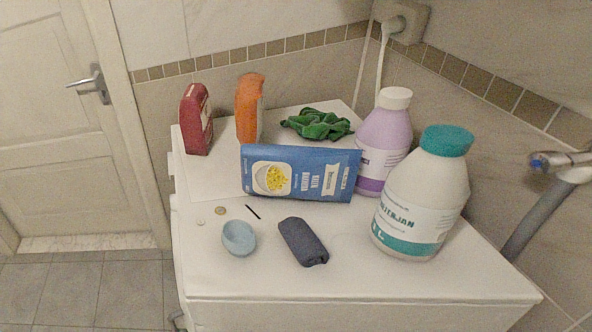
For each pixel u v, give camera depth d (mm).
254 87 710
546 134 456
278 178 632
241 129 744
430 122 668
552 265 475
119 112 1096
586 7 389
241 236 635
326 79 923
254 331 621
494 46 509
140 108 1086
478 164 572
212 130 900
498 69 509
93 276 1581
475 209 593
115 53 960
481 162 565
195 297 572
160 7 869
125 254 1631
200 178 802
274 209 664
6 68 1200
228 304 570
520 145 494
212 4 843
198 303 585
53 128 1352
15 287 1668
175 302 1355
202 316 615
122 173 1453
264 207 675
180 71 978
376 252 535
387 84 788
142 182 1295
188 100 776
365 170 591
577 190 429
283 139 830
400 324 522
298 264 558
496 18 499
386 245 516
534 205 455
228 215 686
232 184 754
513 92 491
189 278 596
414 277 490
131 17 898
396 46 734
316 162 578
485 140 551
